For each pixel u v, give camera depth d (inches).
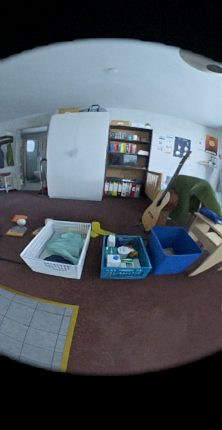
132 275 28.95
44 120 80.15
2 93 24.47
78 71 21.04
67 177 84.77
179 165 38.25
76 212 71.40
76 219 63.09
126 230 55.85
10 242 39.00
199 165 94.00
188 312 15.69
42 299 19.83
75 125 66.09
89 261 35.96
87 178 84.63
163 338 9.04
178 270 29.57
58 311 17.30
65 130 67.93
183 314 15.46
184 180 39.82
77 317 16.41
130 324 14.84
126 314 17.94
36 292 21.59
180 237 38.77
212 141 79.71
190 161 93.31
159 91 37.74
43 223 56.17
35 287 23.12
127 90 42.61
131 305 20.66
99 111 64.82
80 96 52.35
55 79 26.13
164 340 8.29
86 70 20.68
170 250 40.18
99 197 91.09
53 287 24.43
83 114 61.67
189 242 32.98
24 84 23.37
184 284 25.80
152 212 47.79
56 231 45.99
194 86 21.37
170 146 88.75
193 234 37.55
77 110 63.95
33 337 7.47
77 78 28.26
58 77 24.53
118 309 19.51
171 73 15.99
